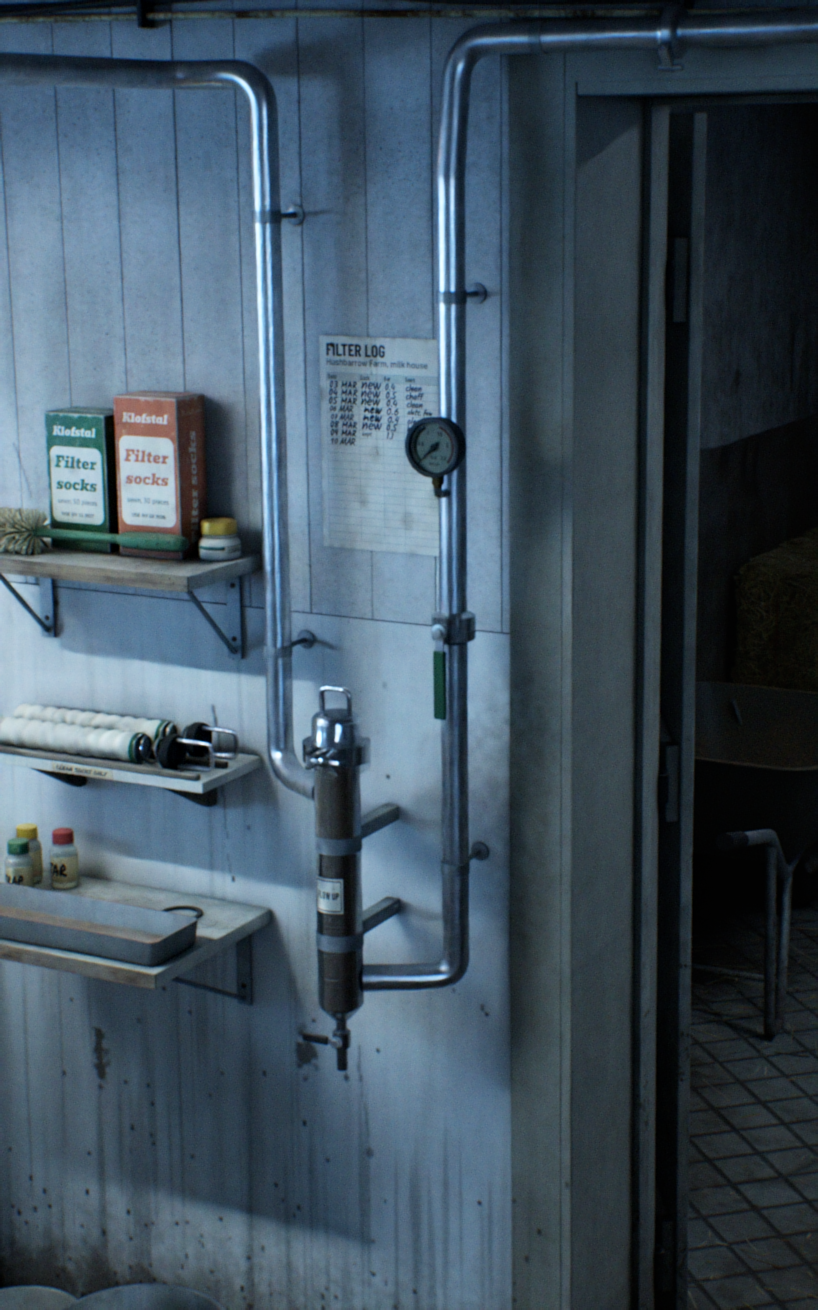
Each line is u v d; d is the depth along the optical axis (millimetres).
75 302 3299
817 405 6788
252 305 3155
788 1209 4285
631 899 3285
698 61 2772
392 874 3233
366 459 3112
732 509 6224
